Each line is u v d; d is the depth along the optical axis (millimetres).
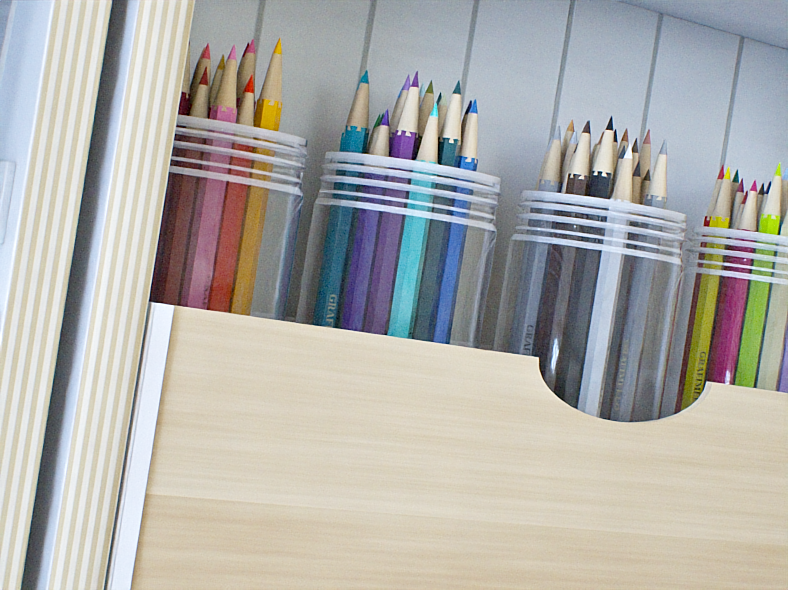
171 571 682
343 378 714
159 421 674
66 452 652
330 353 710
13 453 640
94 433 656
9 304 635
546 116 895
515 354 757
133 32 652
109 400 658
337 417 714
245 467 695
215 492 689
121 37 656
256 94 810
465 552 752
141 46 653
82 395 652
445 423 742
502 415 756
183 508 682
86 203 660
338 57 831
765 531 841
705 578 824
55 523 652
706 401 815
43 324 642
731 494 828
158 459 675
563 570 780
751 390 829
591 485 785
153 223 661
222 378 686
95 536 660
